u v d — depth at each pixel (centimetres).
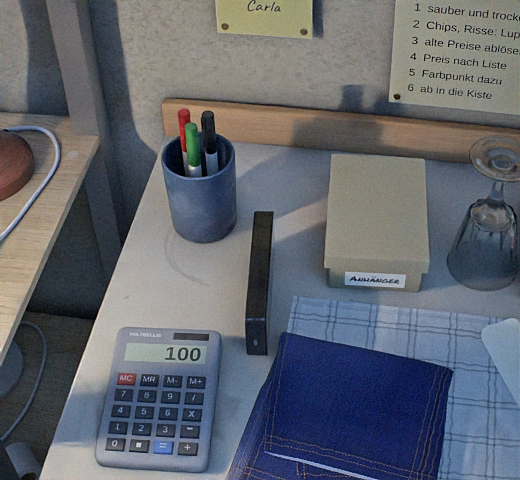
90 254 130.2
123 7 98.4
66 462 77.3
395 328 86.2
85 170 102.5
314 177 101.9
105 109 106.5
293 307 88.6
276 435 77.5
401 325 86.5
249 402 81.1
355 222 89.4
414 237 87.7
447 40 92.5
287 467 75.5
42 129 106.0
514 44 91.2
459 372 82.2
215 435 78.8
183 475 76.1
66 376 130.5
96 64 101.4
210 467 76.5
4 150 99.2
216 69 102.4
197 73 103.3
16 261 91.9
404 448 75.7
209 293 90.5
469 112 100.1
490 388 80.7
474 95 96.9
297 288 90.5
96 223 116.8
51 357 133.1
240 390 82.1
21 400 127.7
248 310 81.4
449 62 94.5
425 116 101.7
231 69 102.1
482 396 80.2
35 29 102.6
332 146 104.4
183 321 88.1
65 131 106.6
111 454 76.3
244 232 96.3
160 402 79.5
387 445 76.0
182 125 88.4
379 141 102.6
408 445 75.8
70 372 131.0
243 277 91.8
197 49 100.9
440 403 78.0
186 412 78.6
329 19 94.9
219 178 89.0
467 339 84.9
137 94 107.2
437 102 98.6
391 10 92.6
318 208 98.4
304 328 86.8
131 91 107.0
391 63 96.1
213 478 75.8
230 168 89.7
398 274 87.7
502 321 85.9
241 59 100.8
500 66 93.5
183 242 95.6
